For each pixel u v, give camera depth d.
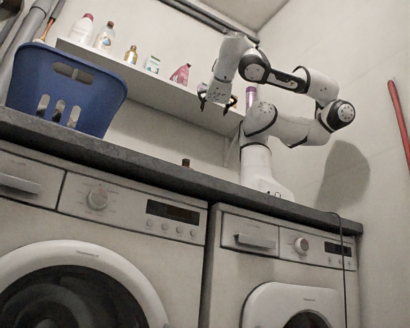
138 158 0.771
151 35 1.825
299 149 1.612
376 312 0.995
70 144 0.694
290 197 1.070
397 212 1.054
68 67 1.401
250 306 0.792
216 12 2.245
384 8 1.353
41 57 0.763
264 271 0.892
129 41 1.722
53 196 0.684
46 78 0.760
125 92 0.913
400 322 0.910
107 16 1.704
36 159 0.694
